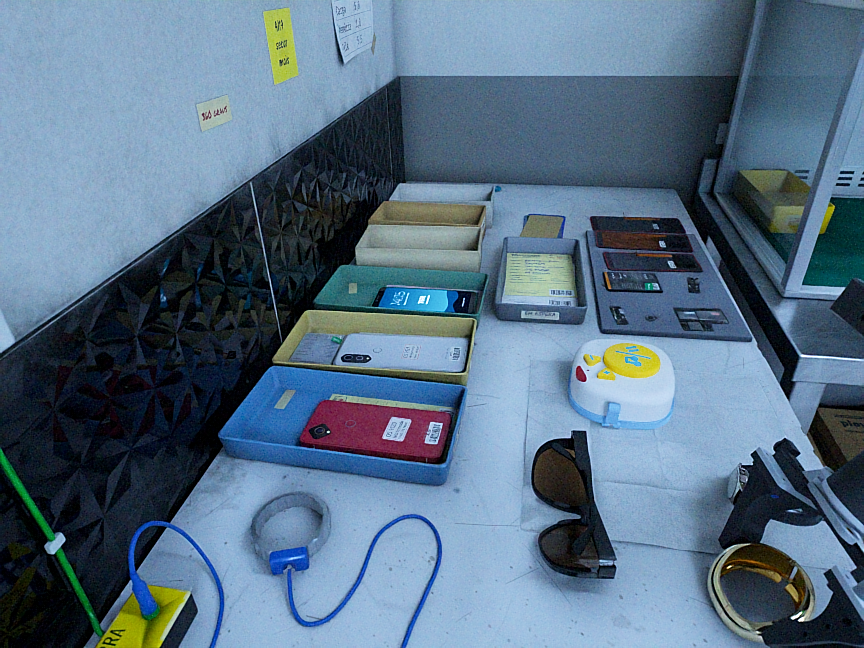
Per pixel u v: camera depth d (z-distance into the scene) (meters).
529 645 0.418
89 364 0.416
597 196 1.224
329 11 0.836
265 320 0.686
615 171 1.258
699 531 0.496
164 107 0.489
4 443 0.352
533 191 1.262
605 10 1.108
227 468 0.575
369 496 0.540
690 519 0.507
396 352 0.719
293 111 0.739
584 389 0.614
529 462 0.571
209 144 0.558
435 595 0.453
